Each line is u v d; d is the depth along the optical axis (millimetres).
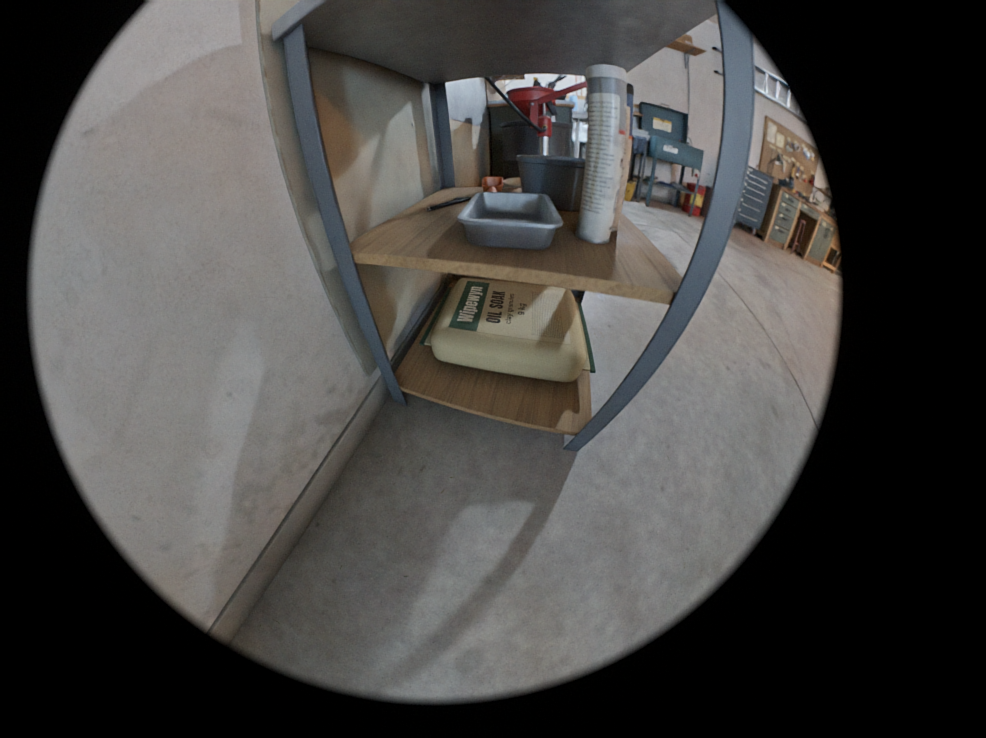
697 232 1388
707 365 452
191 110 118
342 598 186
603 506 288
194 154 142
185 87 98
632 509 255
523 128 876
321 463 382
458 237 325
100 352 69
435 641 117
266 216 252
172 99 91
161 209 125
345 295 410
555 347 447
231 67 133
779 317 394
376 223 463
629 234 293
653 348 206
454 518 342
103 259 73
